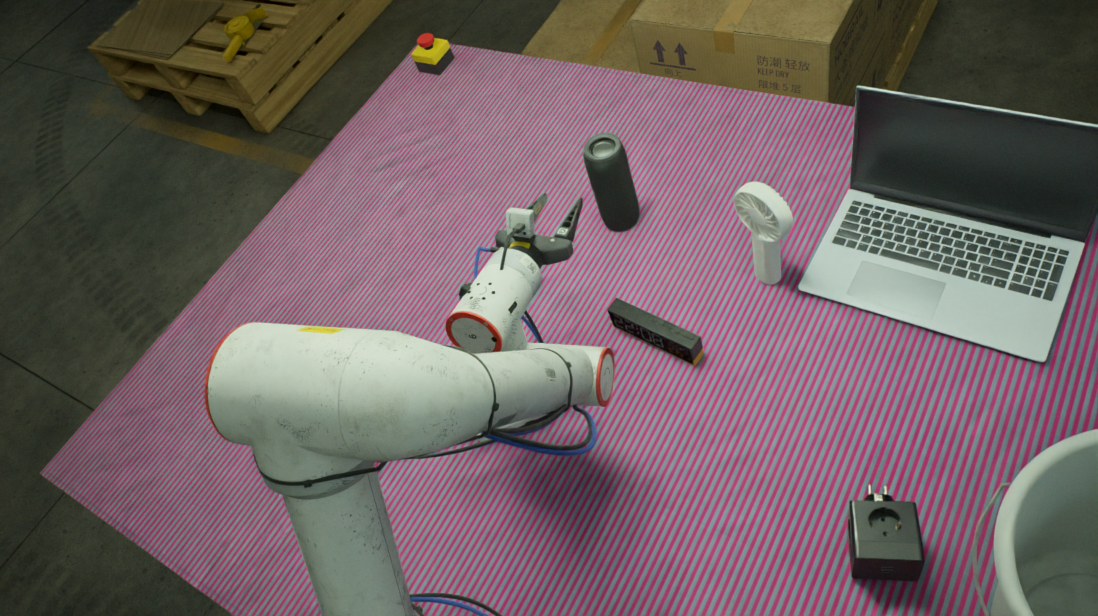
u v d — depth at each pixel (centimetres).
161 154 334.0
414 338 69.1
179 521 133.7
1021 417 107.9
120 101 369.3
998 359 113.5
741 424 117.8
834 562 103.3
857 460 110.3
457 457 127.1
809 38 171.0
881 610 98.6
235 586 123.8
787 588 102.9
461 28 331.3
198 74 335.6
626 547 111.5
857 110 123.0
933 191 127.8
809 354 121.7
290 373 66.8
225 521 131.3
